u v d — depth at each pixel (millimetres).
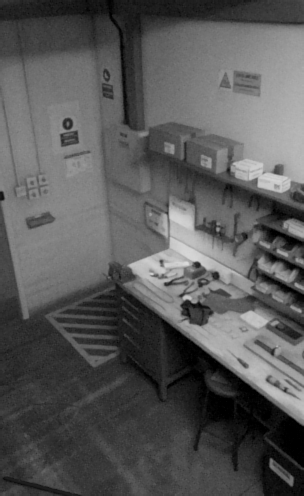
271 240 2951
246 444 3398
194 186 3472
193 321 3130
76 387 3934
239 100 3047
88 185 4648
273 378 2644
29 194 4267
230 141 3054
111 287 5205
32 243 4513
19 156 4129
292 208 2890
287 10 2493
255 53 2837
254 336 3010
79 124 4357
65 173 4451
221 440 3435
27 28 3784
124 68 3925
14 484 3185
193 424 3566
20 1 3677
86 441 3469
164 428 3543
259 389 2648
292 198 2603
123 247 4890
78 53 4111
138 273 3711
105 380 3989
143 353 3760
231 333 3032
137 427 3560
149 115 3849
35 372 4106
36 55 3905
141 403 3759
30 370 4130
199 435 3299
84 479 3203
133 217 4544
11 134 4018
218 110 3221
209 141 3072
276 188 2683
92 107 4374
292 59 2650
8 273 4480
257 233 3126
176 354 3704
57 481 3196
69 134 4331
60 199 4520
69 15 3945
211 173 2992
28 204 4342
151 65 3638
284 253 2818
